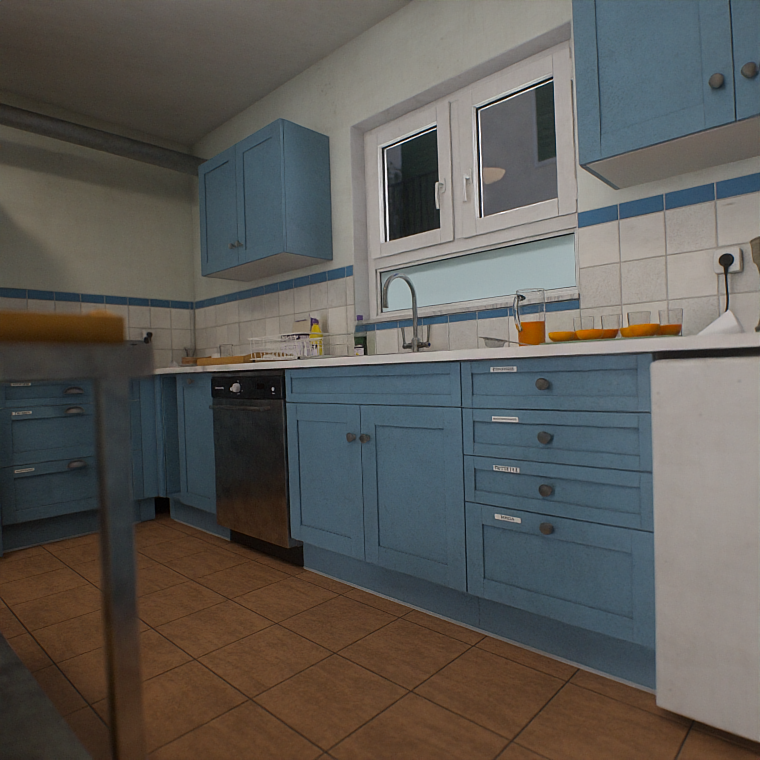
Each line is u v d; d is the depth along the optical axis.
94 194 3.436
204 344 3.846
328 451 2.084
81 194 3.378
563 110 2.068
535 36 2.047
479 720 1.261
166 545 2.674
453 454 1.664
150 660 1.576
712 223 1.651
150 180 3.711
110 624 0.700
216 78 3.051
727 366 1.106
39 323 0.659
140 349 0.719
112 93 3.161
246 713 1.314
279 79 3.088
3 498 2.561
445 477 1.688
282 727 1.258
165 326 3.767
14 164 3.105
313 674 1.482
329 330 2.906
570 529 1.409
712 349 1.248
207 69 2.955
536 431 1.478
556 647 1.513
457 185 2.442
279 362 2.207
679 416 1.172
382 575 1.980
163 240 3.775
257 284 3.382
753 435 1.077
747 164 1.589
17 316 0.642
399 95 2.529
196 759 1.155
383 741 1.199
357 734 1.226
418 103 2.545
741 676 1.099
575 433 1.401
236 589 2.096
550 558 1.458
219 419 2.605
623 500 1.320
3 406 2.570
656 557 1.213
